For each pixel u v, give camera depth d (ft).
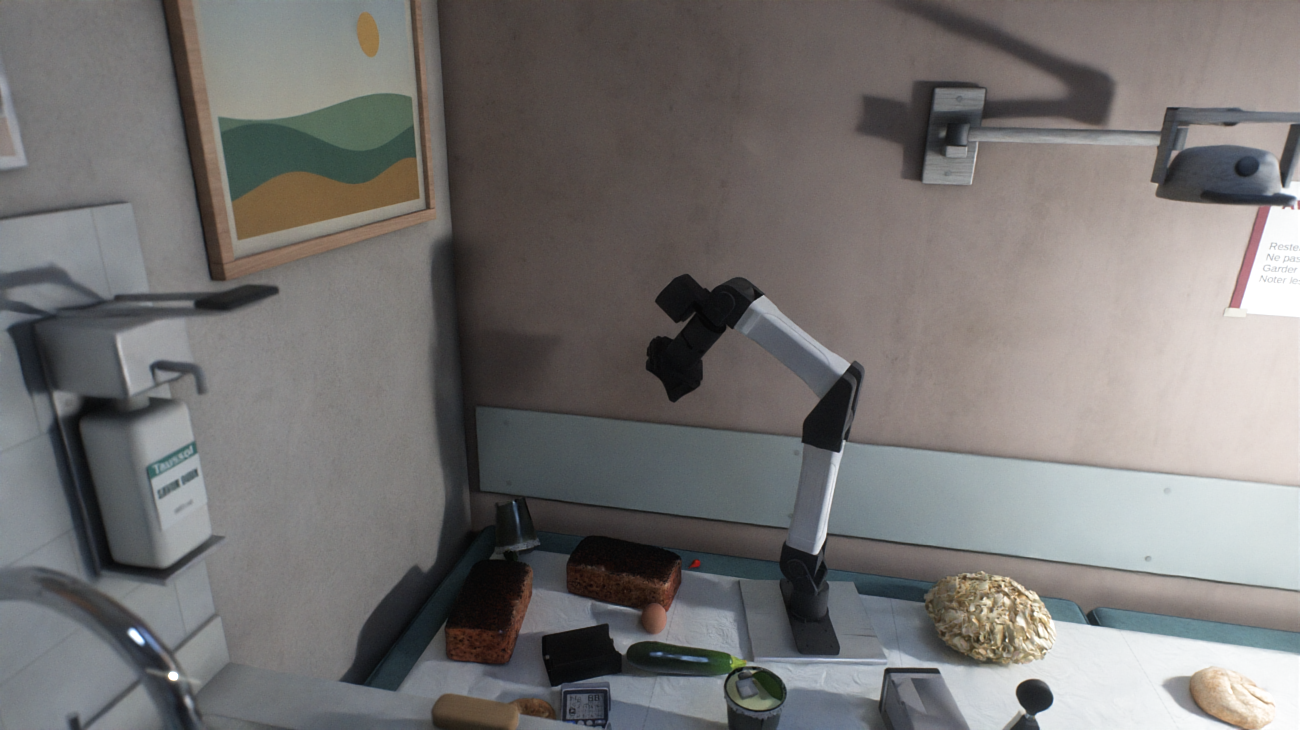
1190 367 4.207
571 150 4.529
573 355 4.964
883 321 4.475
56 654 2.348
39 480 2.245
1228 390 4.205
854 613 4.441
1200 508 4.408
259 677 3.003
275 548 3.388
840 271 4.432
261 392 3.209
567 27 4.306
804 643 4.135
